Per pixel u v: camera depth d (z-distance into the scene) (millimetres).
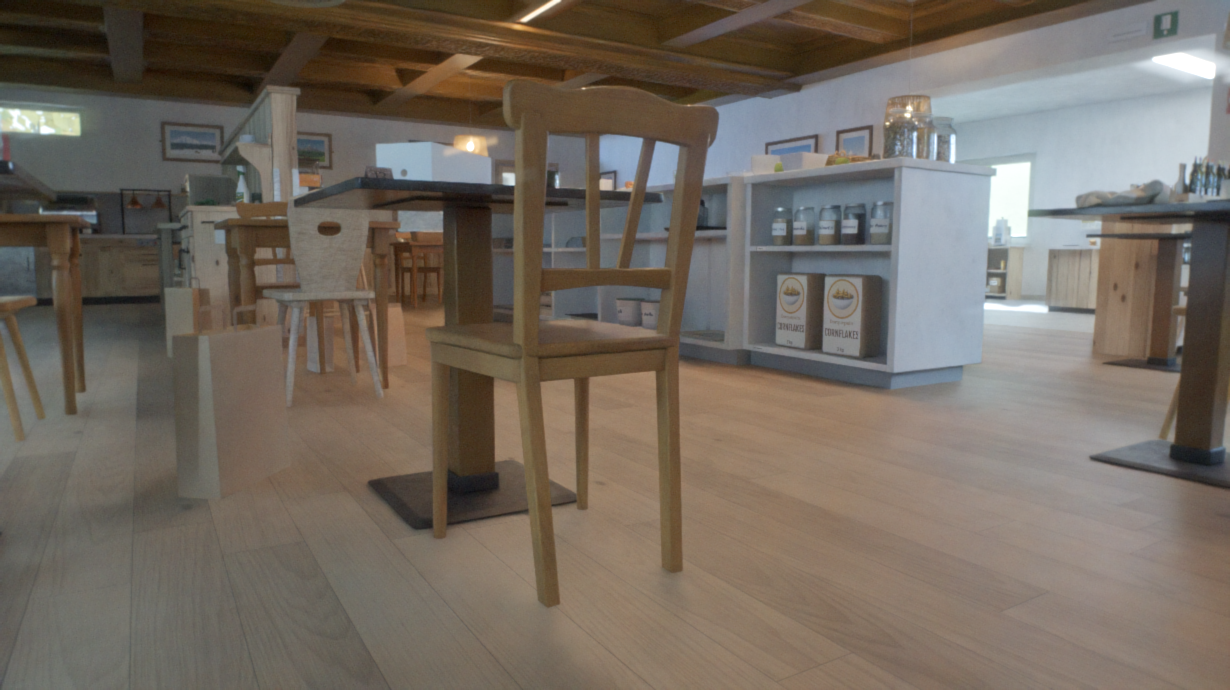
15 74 8811
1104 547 1619
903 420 2894
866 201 3949
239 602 1347
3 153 1523
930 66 7481
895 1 6920
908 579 1462
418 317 7529
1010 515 1826
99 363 4273
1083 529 1729
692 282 5234
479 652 1187
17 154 9127
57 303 2837
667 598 1381
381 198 1691
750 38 8176
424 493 1929
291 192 4975
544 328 1610
